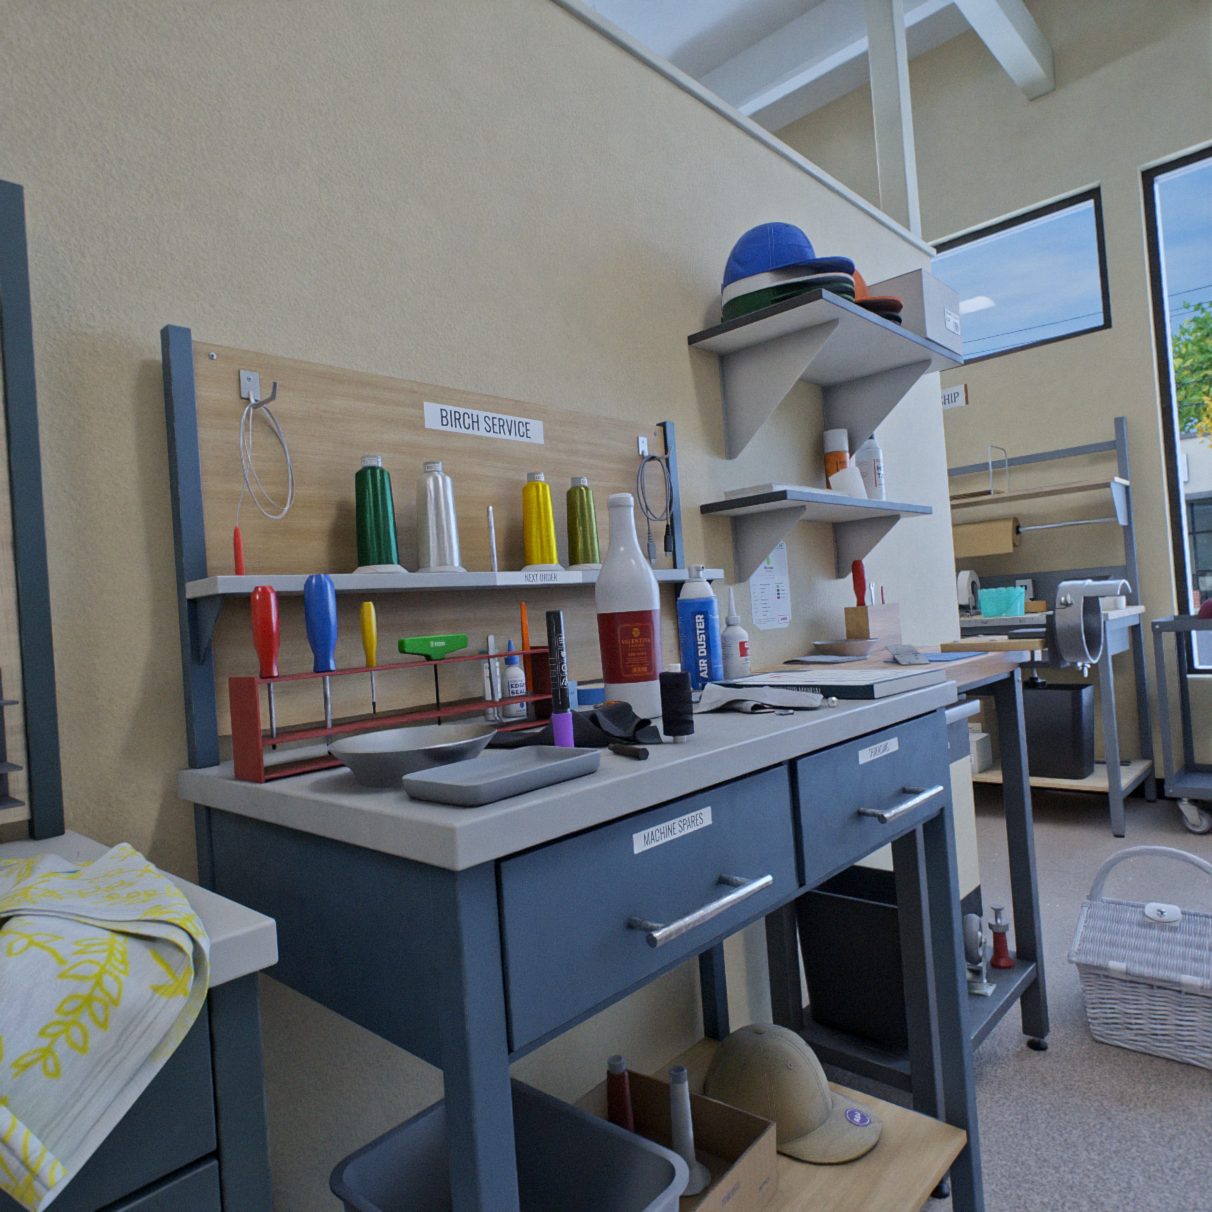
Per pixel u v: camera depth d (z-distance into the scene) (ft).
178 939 1.498
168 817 2.952
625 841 2.253
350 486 3.417
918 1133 3.869
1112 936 6.166
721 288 5.509
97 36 2.945
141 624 2.928
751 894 2.424
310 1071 3.271
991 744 13.062
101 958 1.426
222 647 2.999
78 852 2.341
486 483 3.945
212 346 3.042
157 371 3.020
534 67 4.547
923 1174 3.594
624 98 5.105
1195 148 11.945
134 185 3.003
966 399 14.151
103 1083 1.367
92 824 2.779
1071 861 9.997
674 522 4.946
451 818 1.862
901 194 8.490
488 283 4.205
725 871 2.577
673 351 5.306
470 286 4.118
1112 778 10.784
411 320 3.848
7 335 2.565
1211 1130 5.002
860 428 6.553
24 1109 1.295
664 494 4.935
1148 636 12.485
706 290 5.621
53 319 2.790
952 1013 3.888
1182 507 12.357
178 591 2.936
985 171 13.803
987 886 9.367
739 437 5.626
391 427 3.579
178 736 2.994
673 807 2.411
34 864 2.054
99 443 2.867
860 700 3.449
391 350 3.758
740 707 3.332
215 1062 1.606
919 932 4.605
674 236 5.393
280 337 3.374
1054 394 13.227
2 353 2.570
